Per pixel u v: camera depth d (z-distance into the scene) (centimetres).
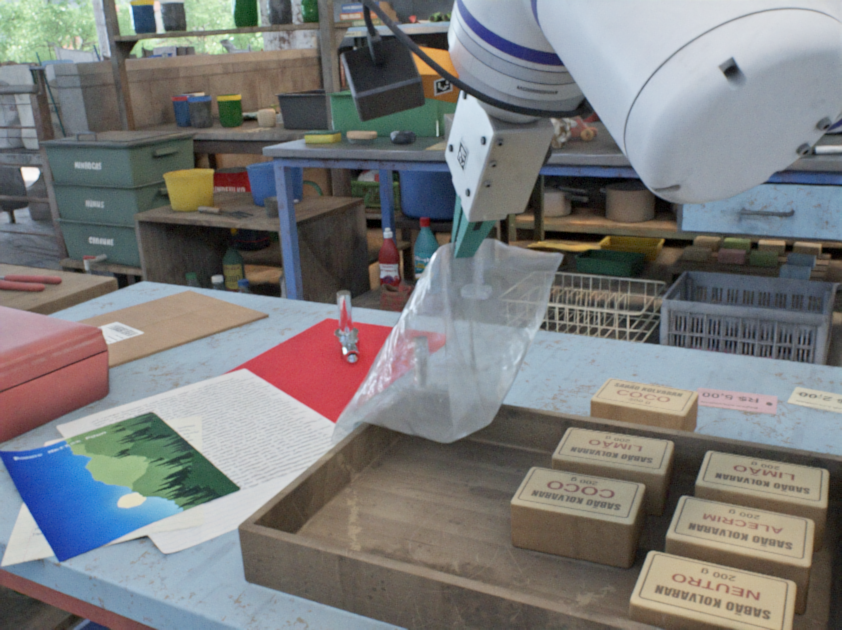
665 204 469.6
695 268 283.9
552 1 39.5
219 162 417.8
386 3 490.2
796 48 32.0
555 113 50.1
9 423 81.1
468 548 59.5
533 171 57.3
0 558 65.7
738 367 90.0
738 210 186.8
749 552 51.2
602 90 37.2
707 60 32.4
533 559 57.9
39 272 144.8
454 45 50.5
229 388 90.6
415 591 51.4
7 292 133.5
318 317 113.5
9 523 67.3
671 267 286.5
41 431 83.4
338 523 63.4
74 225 332.1
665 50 33.7
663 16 34.0
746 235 190.0
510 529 61.5
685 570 49.7
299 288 257.3
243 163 453.0
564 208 469.3
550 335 102.3
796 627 50.1
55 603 67.7
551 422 71.2
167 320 114.2
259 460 74.6
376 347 100.5
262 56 457.1
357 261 308.2
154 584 58.6
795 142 37.2
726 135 34.9
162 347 103.9
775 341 207.9
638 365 91.9
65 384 85.6
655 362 92.5
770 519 54.4
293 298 257.2
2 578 70.6
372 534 61.8
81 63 355.5
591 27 37.0
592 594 54.0
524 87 48.8
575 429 67.9
